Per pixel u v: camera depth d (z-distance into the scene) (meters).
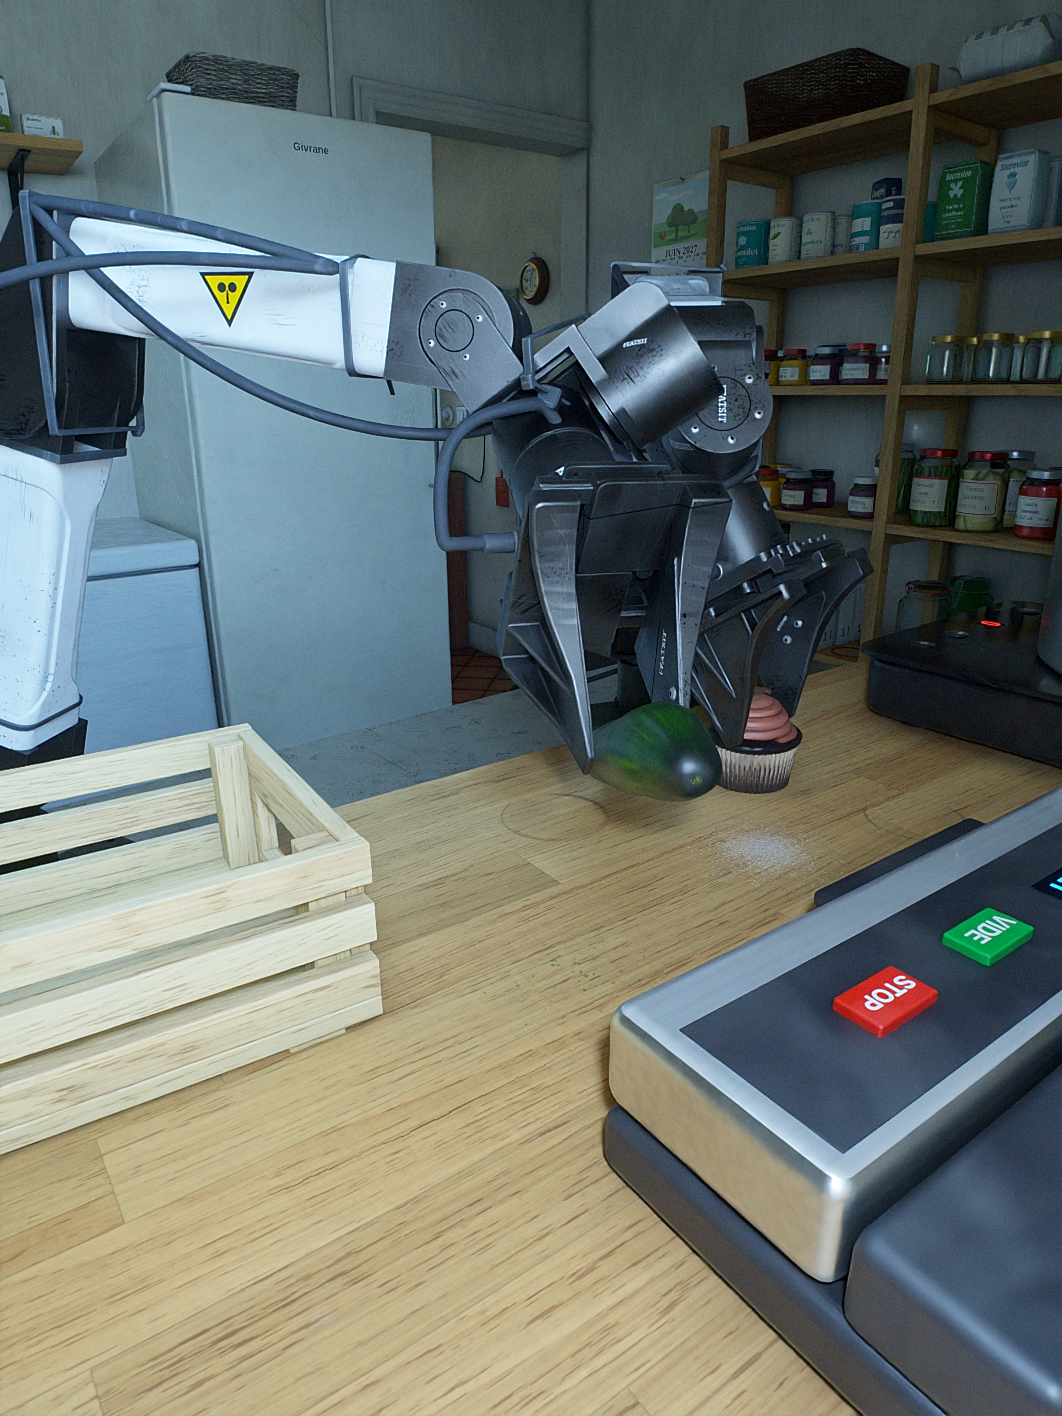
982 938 0.303
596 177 3.024
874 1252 0.208
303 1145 0.319
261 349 0.474
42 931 0.299
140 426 0.561
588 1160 0.312
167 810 0.474
